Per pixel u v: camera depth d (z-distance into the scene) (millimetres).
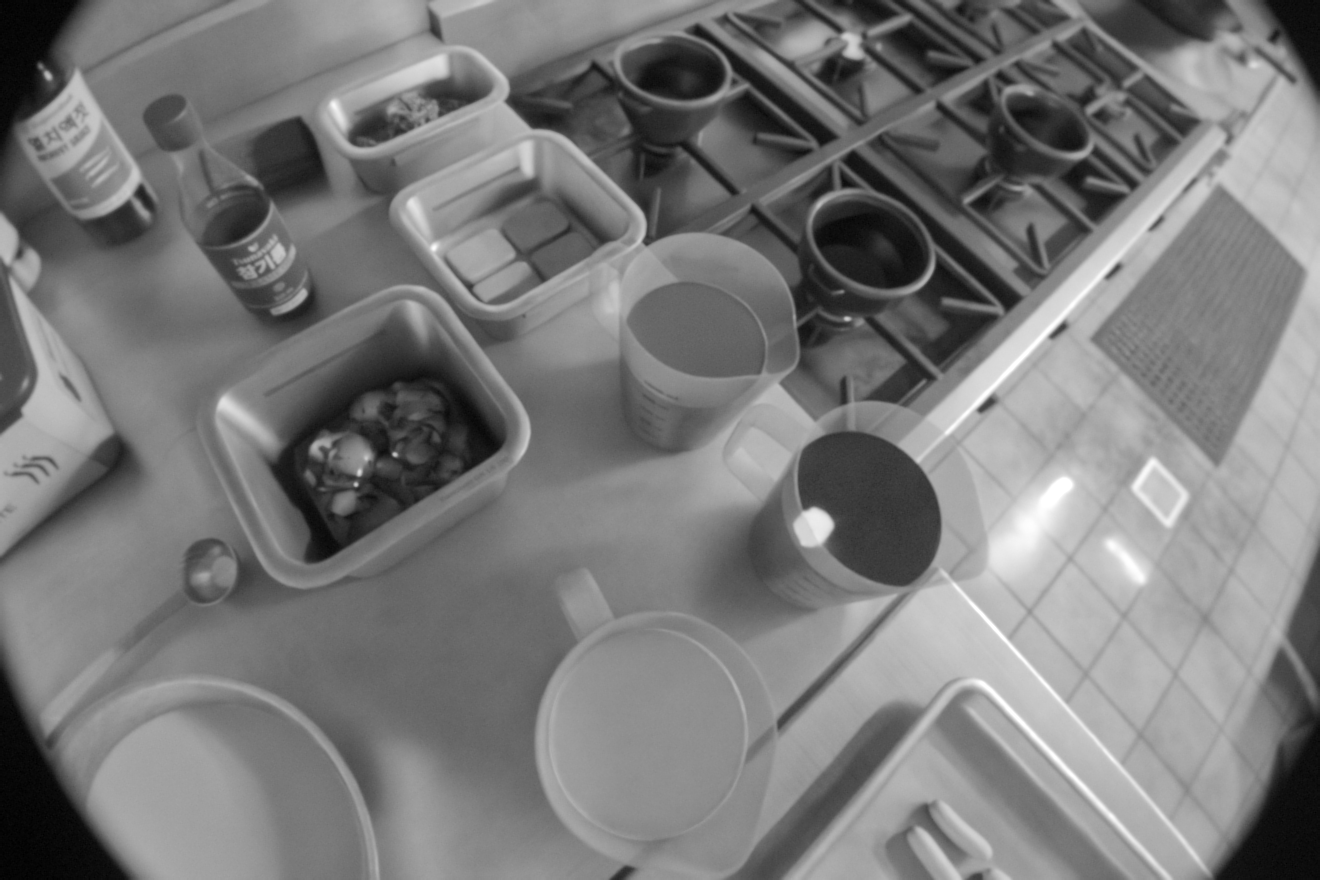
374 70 657
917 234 662
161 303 501
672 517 482
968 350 695
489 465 377
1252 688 1398
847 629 462
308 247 545
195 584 404
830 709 435
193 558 407
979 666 461
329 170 587
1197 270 2045
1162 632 1438
